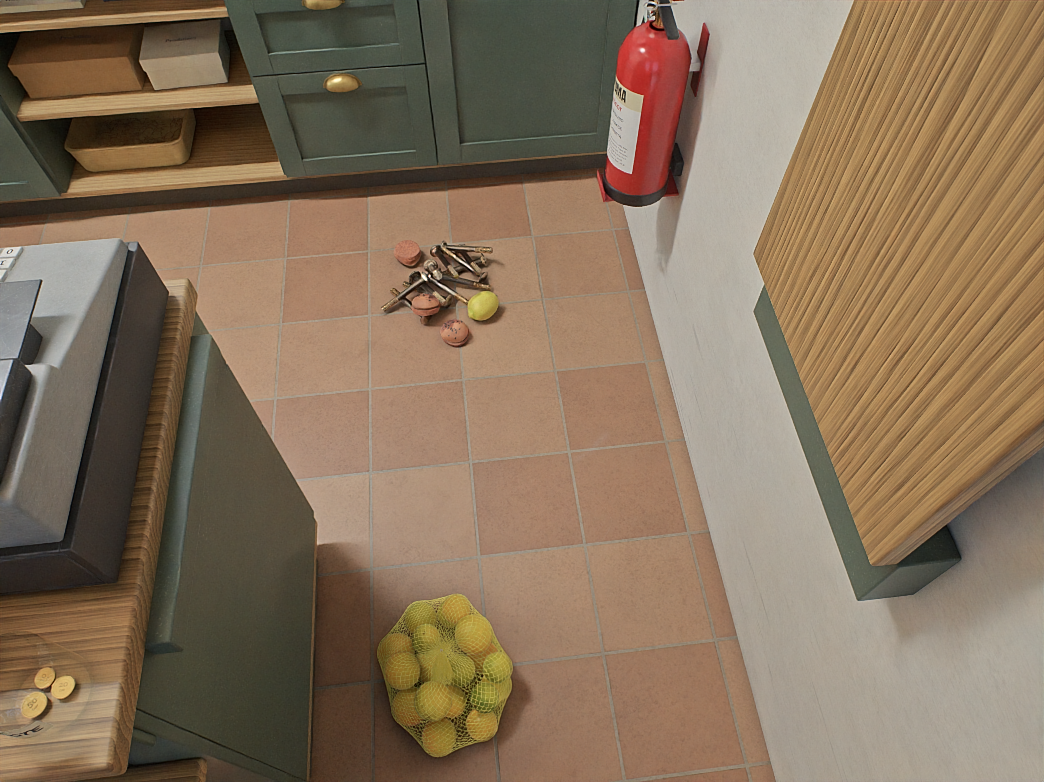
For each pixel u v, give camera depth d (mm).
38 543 730
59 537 727
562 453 1914
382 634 1672
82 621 795
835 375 856
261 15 1871
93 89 2080
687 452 1914
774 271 994
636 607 1702
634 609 1699
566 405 1991
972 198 609
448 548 1779
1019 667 761
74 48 2031
